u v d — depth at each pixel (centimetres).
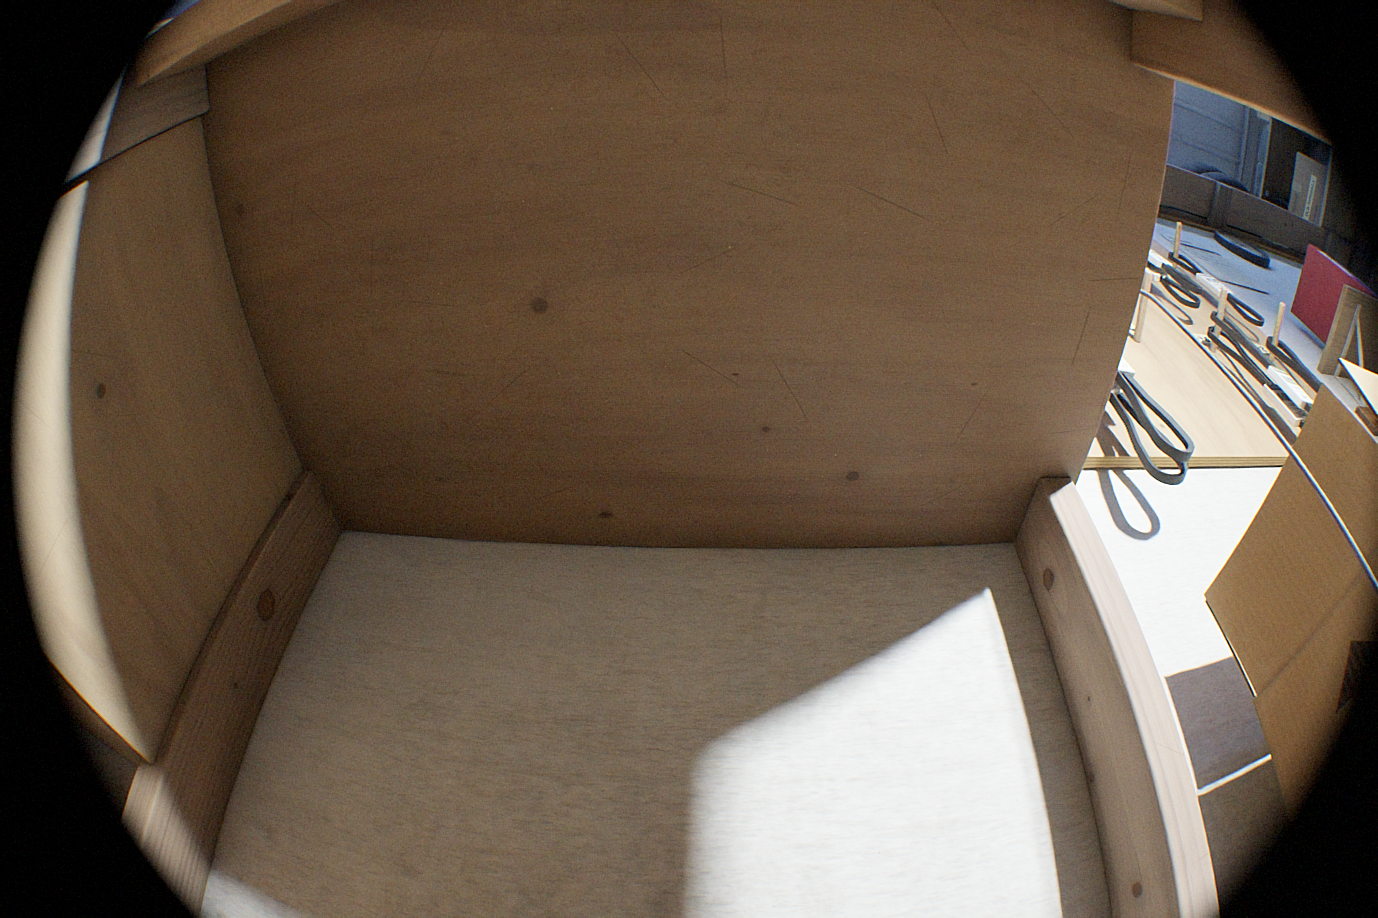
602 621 53.9
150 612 31.8
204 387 40.1
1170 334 94.1
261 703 43.2
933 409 49.7
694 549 60.6
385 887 32.6
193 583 37.8
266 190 38.2
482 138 37.3
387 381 49.6
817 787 41.2
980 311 44.1
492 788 40.7
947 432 51.1
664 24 32.7
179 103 28.5
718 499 56.3
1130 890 26.9
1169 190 175.1
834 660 50.2
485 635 52.3
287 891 29.9
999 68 32.7
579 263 43.2
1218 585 39.0
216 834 31.4
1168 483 56.0
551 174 39.1
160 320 33.6
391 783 39.9
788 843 37.7
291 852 32.9
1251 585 34.8
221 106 32.8
